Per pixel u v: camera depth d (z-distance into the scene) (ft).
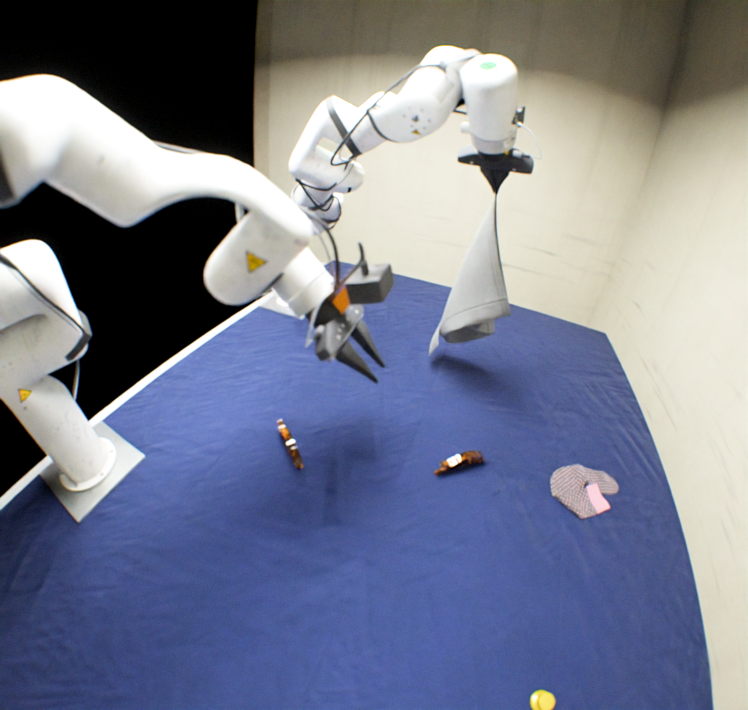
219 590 1.142
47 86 0.405
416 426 2.155
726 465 1.455
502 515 1.629
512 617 1.158
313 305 1.335
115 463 1.517
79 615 0.840
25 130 0.355
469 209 4.812
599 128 3.402
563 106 3.438
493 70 0.965
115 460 1.525
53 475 1.330
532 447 2.069
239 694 0.800
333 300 1.396
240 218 1.115
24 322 0.938
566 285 4.856
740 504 1.219
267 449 1.856
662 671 0.812
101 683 0.653
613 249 4.235
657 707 0.677
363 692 0.882
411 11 3.309
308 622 1.101
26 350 0.924
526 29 2.989
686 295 2.377
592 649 0.984
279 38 4.037
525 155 1.401
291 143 5.147
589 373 2.915
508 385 2.629
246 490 1.604
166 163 0.729
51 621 0.760
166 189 0.723
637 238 3.614
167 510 1.405
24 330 0.925
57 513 1.185
